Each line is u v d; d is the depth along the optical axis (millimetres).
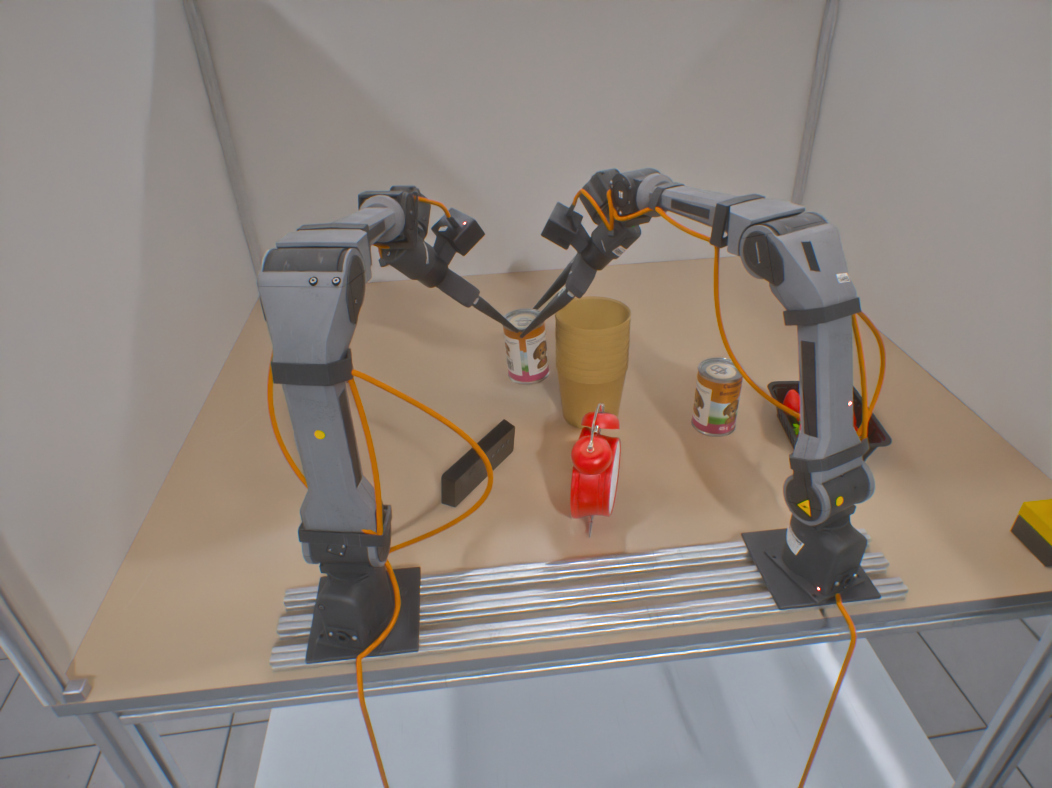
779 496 1014
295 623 826
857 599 821
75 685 761
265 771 1348
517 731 1404
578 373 1095
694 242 1754
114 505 934
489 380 1310
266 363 1391
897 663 1771
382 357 1397
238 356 1418
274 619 853
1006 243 1072
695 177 1662
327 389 638
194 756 1619
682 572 897
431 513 1006
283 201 1584
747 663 1520
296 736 1408
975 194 1127
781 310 1521
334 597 739
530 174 1614
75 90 924
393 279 1718
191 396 1219
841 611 792
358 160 1553
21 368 765
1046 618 1872
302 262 627
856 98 1436
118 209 1014
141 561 942
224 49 1404
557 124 1559
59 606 795
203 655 811
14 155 784
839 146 1517
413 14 1408
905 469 1056
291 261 628
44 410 800
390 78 1469
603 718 1422
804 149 1634
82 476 865
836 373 733
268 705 818
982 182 1110
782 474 1055
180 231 1232
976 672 1742
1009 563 892
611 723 1412
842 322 720
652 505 1006
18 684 1794
